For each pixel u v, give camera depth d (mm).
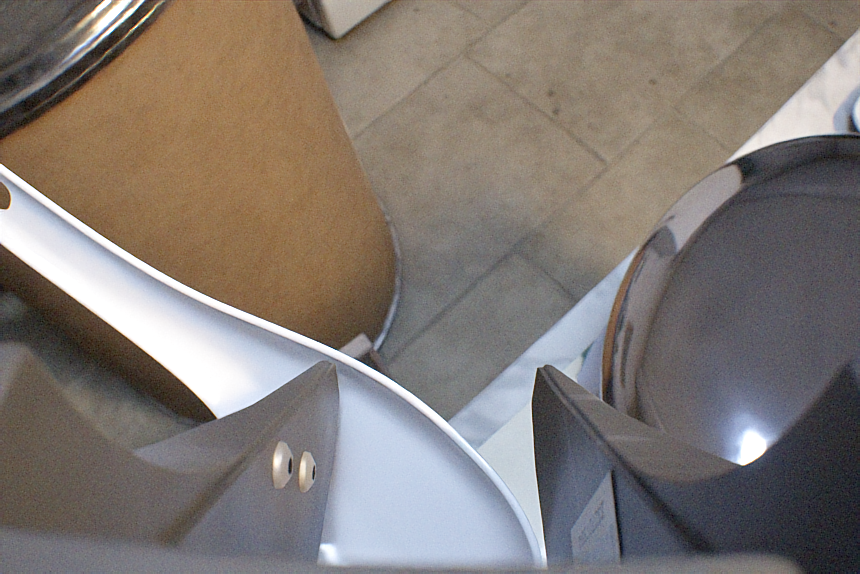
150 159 833
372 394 161
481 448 473
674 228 353
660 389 321
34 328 1652
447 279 1543
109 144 783
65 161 767
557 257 1526
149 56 748
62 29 705
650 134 1603
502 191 1602
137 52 733
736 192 350
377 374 150
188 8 761
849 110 526
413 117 1709
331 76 1792
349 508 168
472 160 1642
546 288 1504
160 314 164
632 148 1598
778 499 52
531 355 492
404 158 1669
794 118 530
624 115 1631
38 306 1049
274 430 105
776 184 346
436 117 1699
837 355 307
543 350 493
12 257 890
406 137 1690
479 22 1795
